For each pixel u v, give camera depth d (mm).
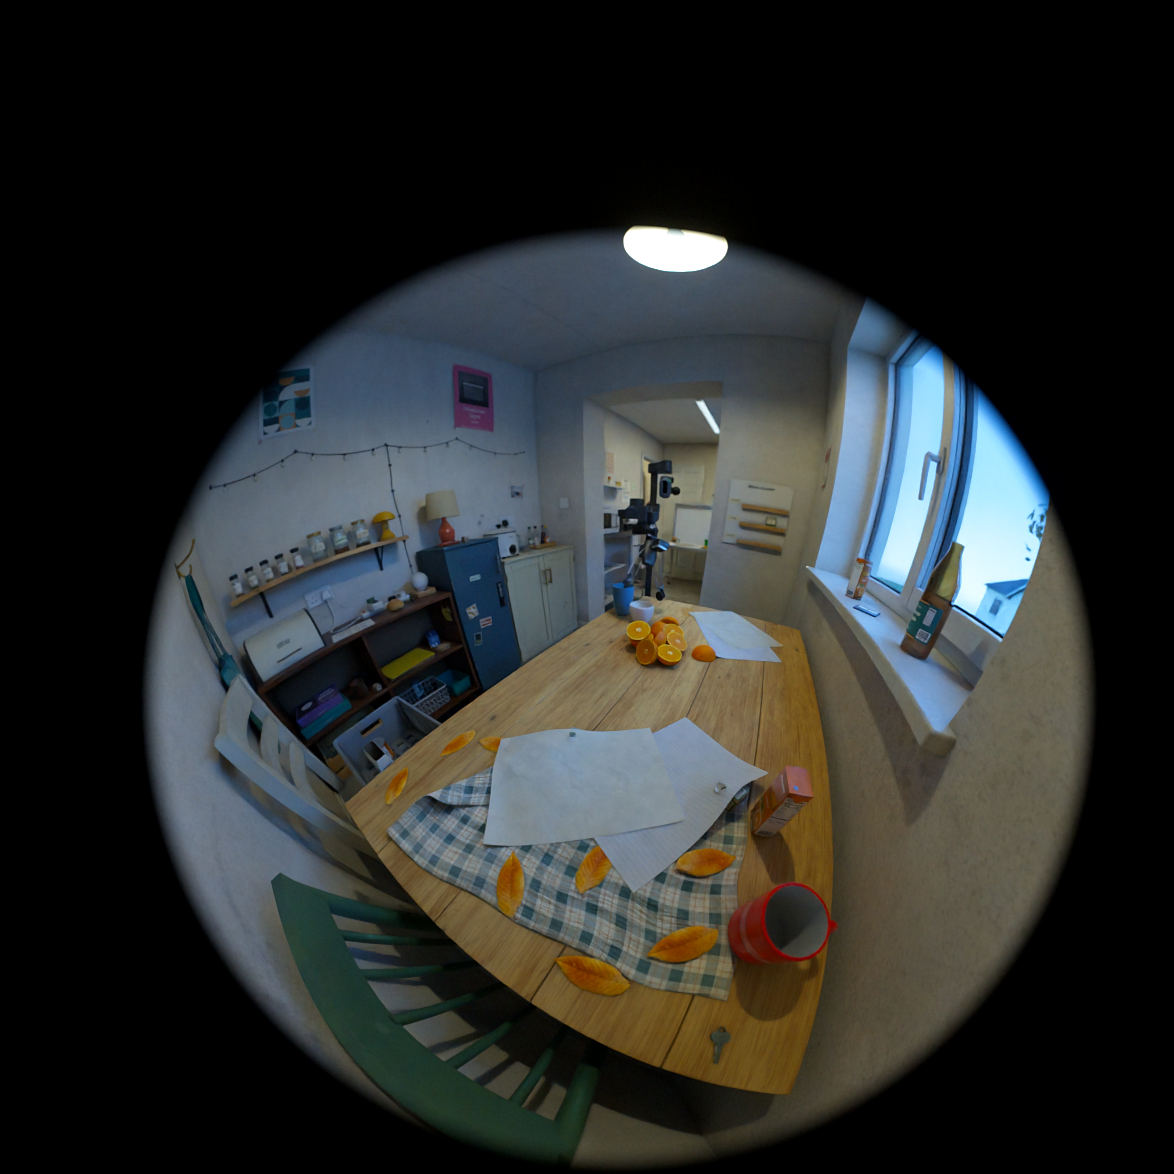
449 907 263
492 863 317
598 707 590
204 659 255
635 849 343
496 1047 227
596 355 1095
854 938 208
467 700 1775
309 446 521
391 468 936
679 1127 125
